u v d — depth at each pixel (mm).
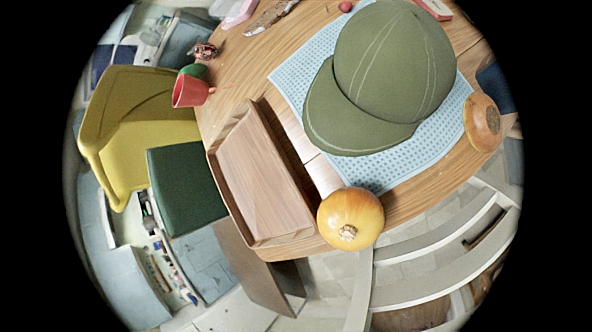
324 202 170
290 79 216
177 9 445
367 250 273
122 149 388
